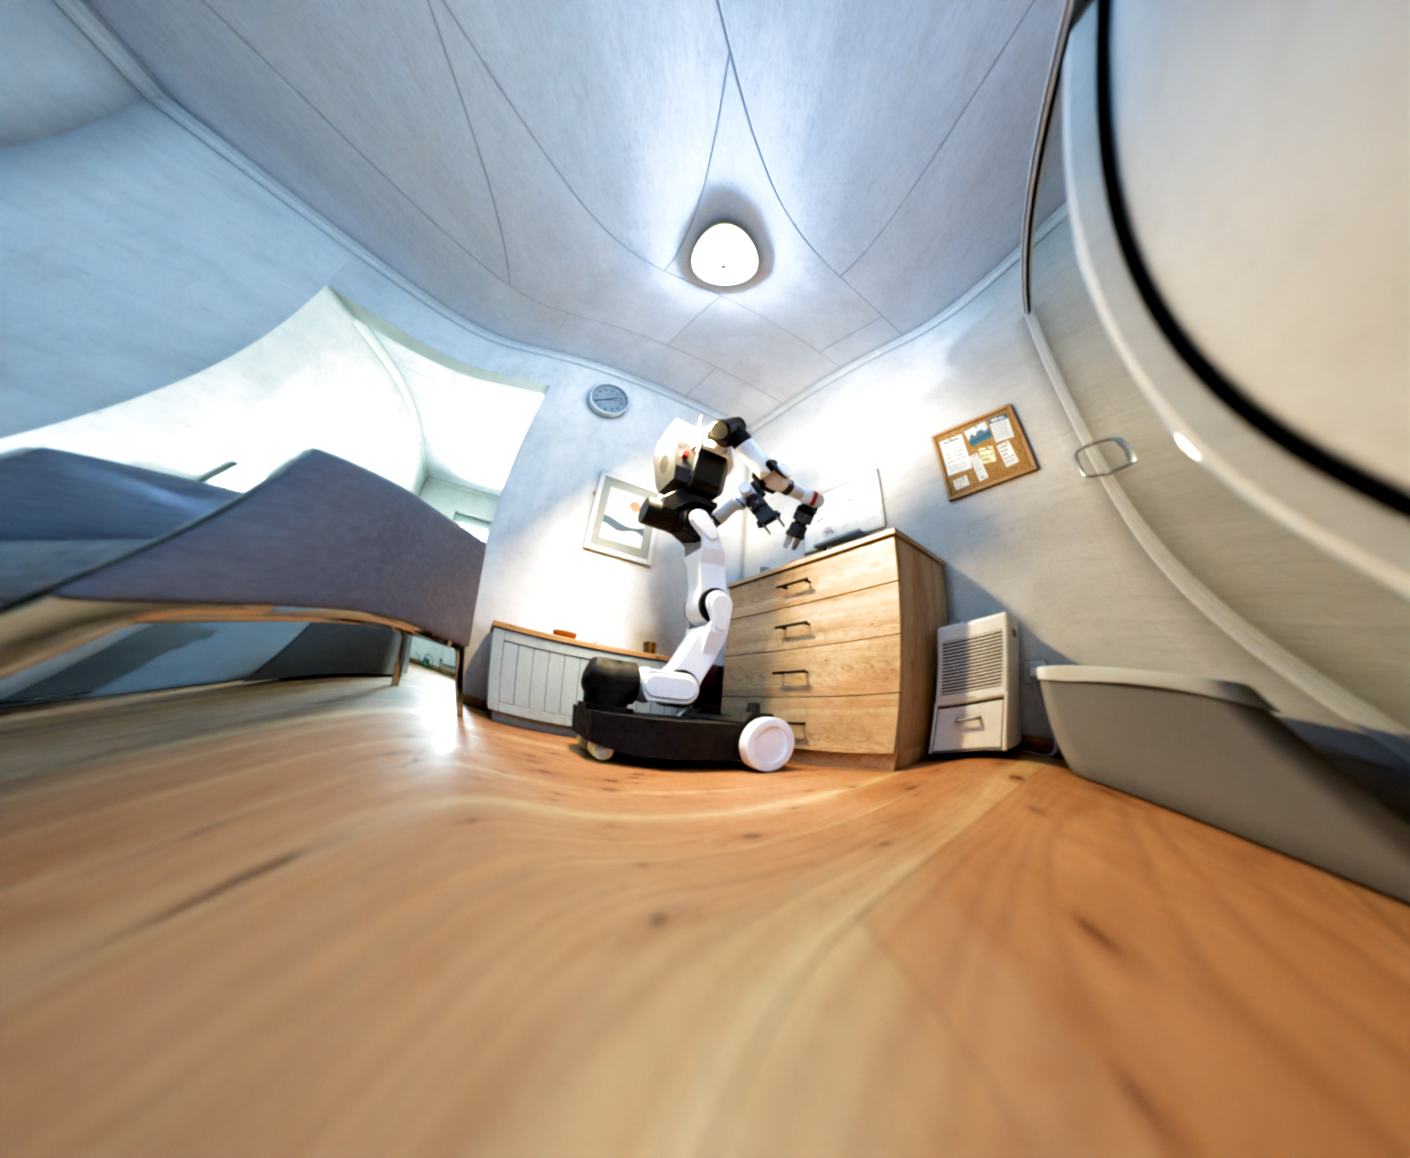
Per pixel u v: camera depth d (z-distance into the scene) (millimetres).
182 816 440
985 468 1382
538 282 1624
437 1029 197
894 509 1831
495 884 258
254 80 1427
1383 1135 280
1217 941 370
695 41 1123
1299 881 570
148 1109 213
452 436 3047
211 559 638
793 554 2375
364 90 1341
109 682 1435
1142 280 630
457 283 1672
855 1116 179
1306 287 419
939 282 1511
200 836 393
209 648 1496
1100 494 985
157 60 1489
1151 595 871
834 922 246
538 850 308
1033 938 283
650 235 1413
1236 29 519
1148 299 619
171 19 1413
